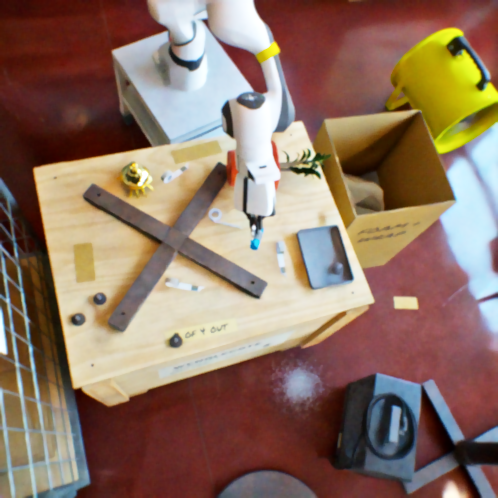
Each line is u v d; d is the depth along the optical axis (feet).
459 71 6.758
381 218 5.016
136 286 4.135
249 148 3.707
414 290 6.806
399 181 6.106
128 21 7.814
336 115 7.750
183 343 4.098
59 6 7.713
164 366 4.364
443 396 6.301
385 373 6.297
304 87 7.863
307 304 4.398
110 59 7.482
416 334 6.565
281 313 4.328
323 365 6.211
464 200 7.514
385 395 5.119
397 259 6.948
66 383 5.186
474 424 6.226
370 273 6.800
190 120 5.659
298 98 7.761
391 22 8.730
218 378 5.951
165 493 5.401
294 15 8.427
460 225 7.330
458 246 7.187
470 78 6.722
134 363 3.977
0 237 6.188
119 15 7.832
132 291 4.114
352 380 6.196
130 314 4.039
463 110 6.645
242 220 4.612
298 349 6.239
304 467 5.723
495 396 6.409
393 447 5.002
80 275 4.175
